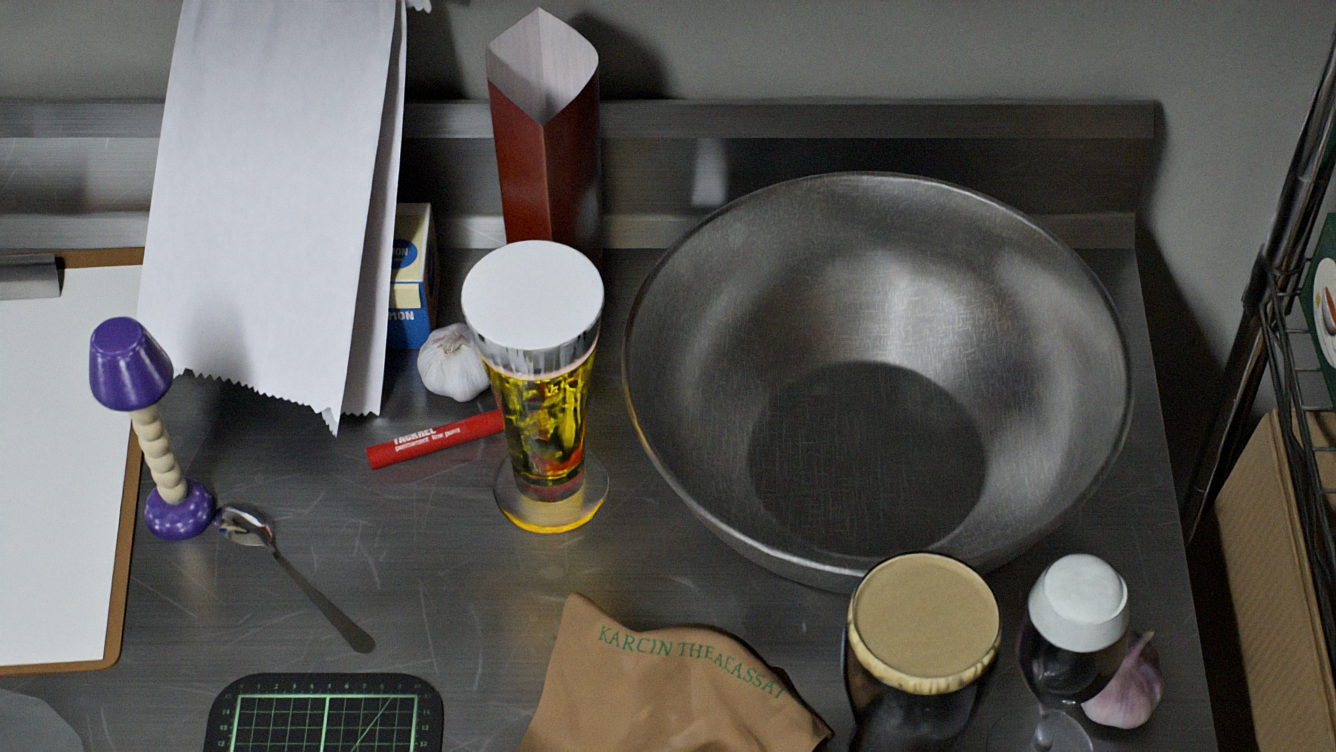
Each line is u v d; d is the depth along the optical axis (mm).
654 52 1339
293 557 1253
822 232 1323
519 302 1135
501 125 1213
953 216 1306
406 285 1298
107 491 1277
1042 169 1363
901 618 1055
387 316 1296
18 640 1213
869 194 1310
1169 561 1251
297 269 1266
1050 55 1341
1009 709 1191
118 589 1236
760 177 1369
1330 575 1123
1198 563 1414
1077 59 1344
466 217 1398
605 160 1357
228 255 1273
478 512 1273
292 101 1250
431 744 1174
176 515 1252
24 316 1360
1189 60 1344
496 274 1147
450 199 1386
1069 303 1271
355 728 1180
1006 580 1243
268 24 1245
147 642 1218
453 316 1366
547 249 1158
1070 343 1275
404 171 1365
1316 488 1155
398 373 1337
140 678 1203
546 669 1207
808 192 1304
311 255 1263
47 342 1347
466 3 1307
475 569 1248
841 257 1333
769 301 1328
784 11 1312
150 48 1337
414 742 1175
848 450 1297
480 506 1275
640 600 1235
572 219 1252
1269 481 1302
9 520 1264
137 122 1342
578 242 1273
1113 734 1181
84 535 1257
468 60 1345
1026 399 1293
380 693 1194
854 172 1303
